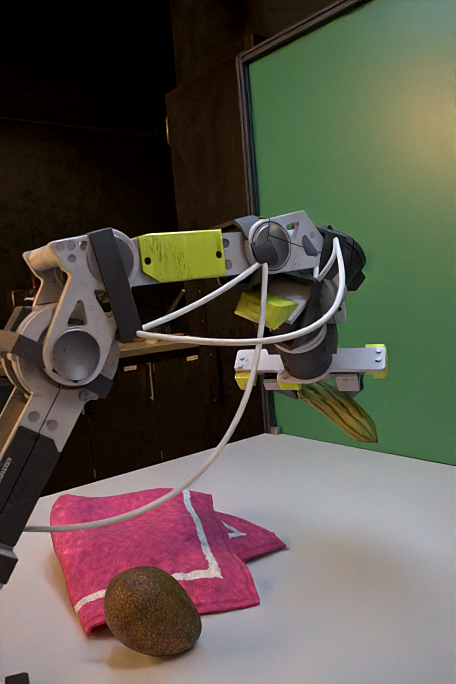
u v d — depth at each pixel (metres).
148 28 4.648
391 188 1.065
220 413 2.237
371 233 1.110
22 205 4.041
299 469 1.085
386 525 0.806
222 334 2.103
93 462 3.640
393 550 0.729
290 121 1.232
